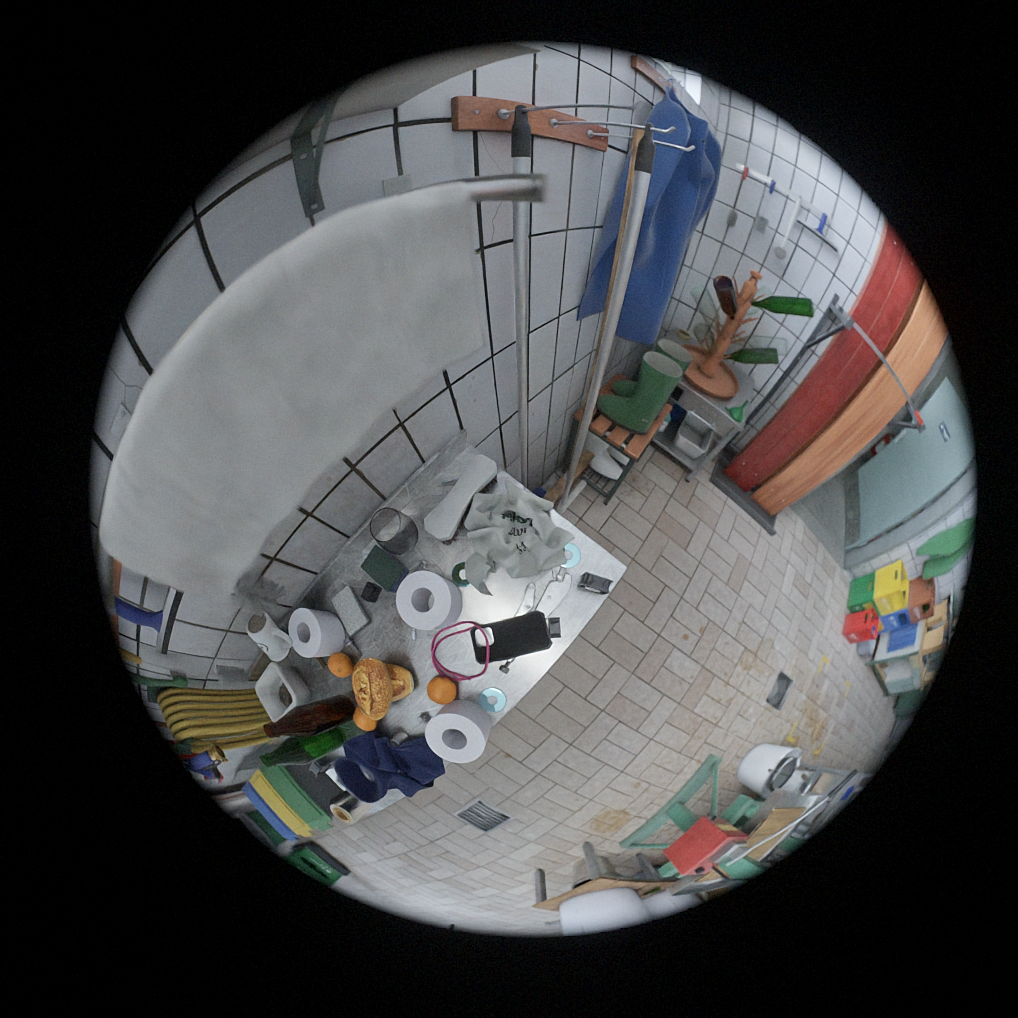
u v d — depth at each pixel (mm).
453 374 504
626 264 343
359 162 95
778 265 660
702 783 709
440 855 470
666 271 581
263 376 84
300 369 98
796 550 1405
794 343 903
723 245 812
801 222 340
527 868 454
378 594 519
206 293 69
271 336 74
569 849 566
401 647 476
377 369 148
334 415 137
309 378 106
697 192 334
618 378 1293
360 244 79
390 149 103
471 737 334
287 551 374
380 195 157
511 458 994
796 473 1174
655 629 1243
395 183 153
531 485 1400
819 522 1574
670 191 364
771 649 1114
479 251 338
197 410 54
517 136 143
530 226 360
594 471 1538
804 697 877
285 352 85
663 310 701
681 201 376
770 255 653
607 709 1059
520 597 536
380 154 102
